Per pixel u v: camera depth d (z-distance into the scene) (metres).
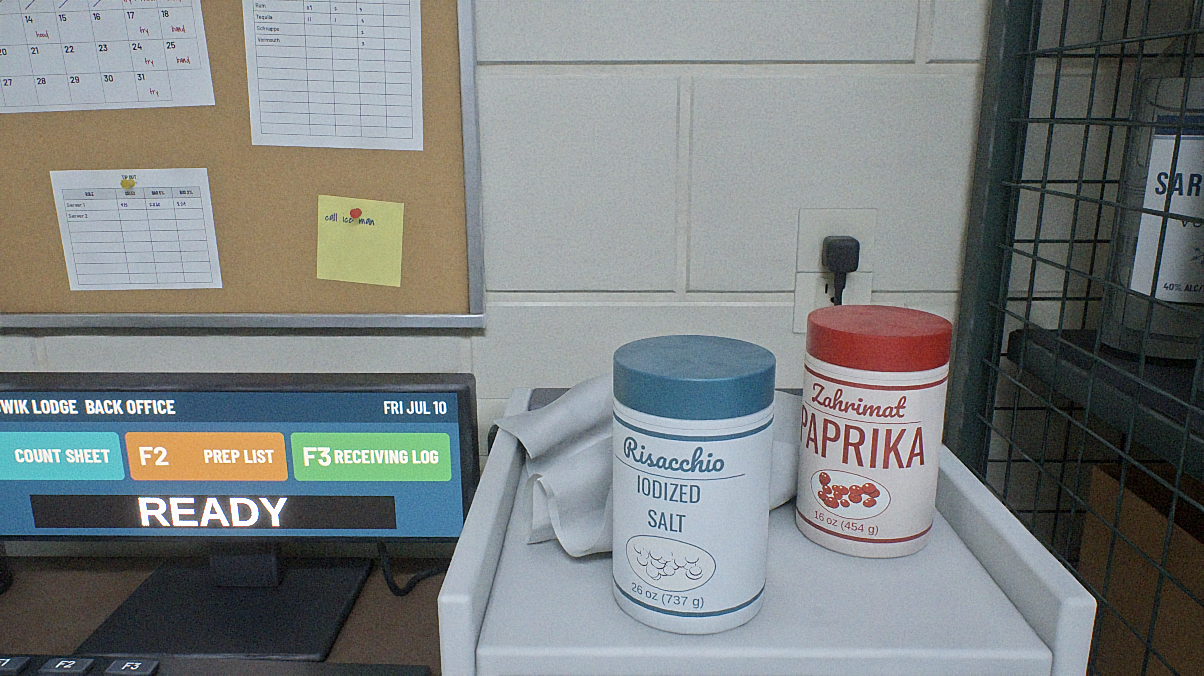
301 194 0.776
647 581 0.454
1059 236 0.790
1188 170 0.609
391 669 0.650
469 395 0.693
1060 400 0.831
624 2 0.744
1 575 0.818
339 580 0.791
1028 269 0.798
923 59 0.756
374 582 0.810
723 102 0.764
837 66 0.759
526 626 0.463
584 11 0.746
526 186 0.785
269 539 0.724
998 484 0.853
